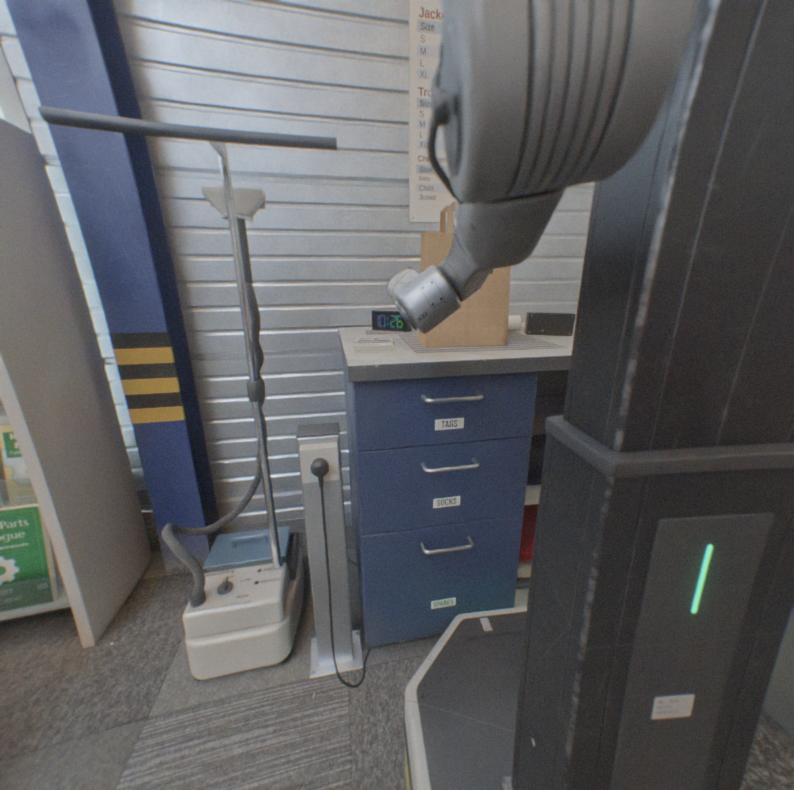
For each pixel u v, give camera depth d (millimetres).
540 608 475
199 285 1289
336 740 905
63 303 1095
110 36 1070
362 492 877
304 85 1187
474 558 1001
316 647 1118
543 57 163
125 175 1037
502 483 946
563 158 195
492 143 182
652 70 168
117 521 1277
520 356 838
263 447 998
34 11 931
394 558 950
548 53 163
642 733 436
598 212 352
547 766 487
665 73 169
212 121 1165
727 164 279
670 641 399
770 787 858
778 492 360
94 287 1233
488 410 877
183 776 860
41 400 992
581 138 185
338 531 946
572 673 411
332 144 724
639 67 167
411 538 942
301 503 1604
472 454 904
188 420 1402
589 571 368
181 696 1009
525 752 552
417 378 820
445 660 819
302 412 1489
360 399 809
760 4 255
